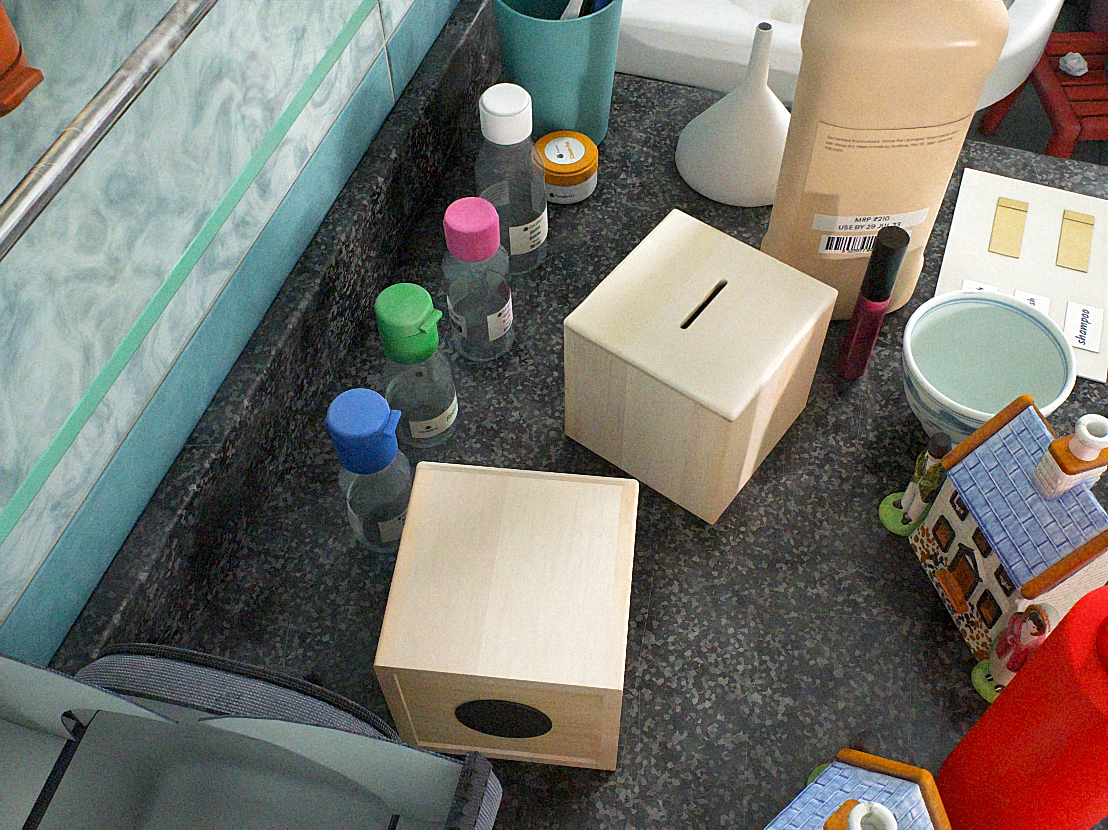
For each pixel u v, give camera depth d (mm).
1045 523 461
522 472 469
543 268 668
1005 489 477
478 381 619
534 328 641
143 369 466
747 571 547
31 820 391
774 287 529
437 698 446
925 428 590
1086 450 437
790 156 563
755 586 542
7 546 407
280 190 544
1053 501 459
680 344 509
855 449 588
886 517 558
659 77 845
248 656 524
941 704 506
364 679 517
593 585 437
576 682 414
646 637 527
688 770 490
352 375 622
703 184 697
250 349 544
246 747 459
